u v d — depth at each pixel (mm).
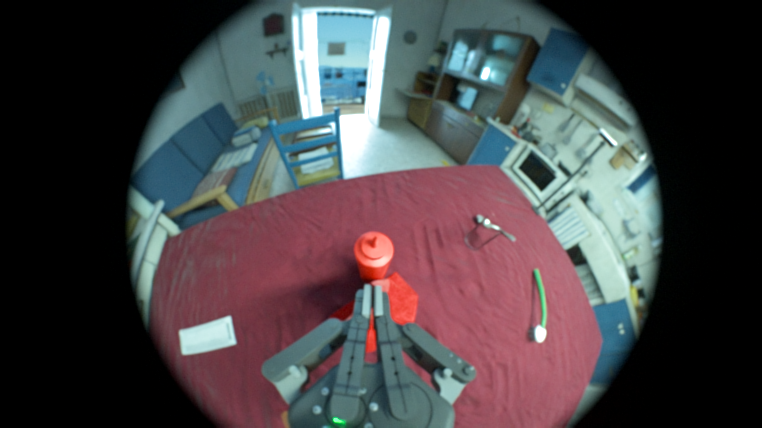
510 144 1036
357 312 103
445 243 411
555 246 498
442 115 1876
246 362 161
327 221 392
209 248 265
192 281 198
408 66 1943
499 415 151
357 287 314
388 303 118
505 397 180
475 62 1009
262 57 924
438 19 1125
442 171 609
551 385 172
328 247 353
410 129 2587
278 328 228
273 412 114
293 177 764
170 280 158
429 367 73
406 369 62
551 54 377
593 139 526
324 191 449
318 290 294
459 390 52
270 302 252
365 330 84
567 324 290
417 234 414
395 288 310
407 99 2588
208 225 299
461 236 434
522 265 409
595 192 670
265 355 186
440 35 1387
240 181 810
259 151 1089
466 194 551
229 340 171
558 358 222
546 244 491
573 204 652
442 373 61
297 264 314
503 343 268
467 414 165
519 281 374
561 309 325
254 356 176
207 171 822
